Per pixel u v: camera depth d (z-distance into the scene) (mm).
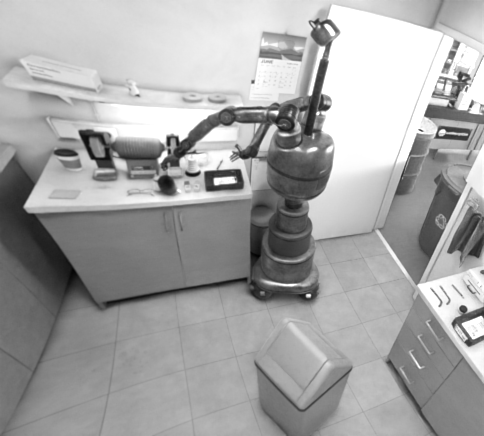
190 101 1658
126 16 1389
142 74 1544
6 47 1315
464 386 1739
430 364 1949
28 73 1334
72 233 1408
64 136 1511
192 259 1930
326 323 2462
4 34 1296
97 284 1627
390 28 2134
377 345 2499
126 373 1578
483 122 5327
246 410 1712
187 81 1696
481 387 1641
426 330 1934
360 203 3118
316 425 1747
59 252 1691
